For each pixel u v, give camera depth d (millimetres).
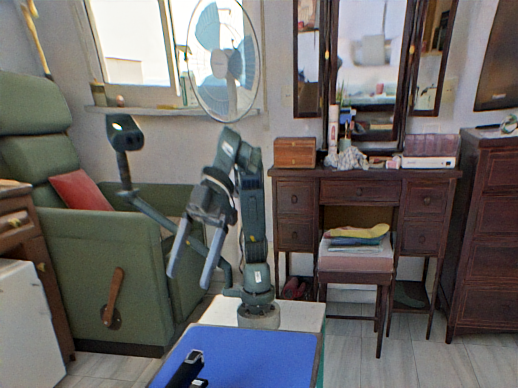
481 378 2071
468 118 2256
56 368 2031
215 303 1453
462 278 2161
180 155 2593
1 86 2013
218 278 2910
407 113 2289
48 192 2203
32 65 2504
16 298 1778
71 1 2381
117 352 2296
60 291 2161
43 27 2457
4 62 2352
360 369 2155
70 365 2229
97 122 2598
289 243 2258
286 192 2145
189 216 815
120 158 1168
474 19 2100
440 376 2091
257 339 1072
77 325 2237
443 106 2250
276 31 2234
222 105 2115
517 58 1939
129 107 2513
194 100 2382
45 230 2017
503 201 1970
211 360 994
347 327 2524
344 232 2044
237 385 910
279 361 986
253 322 1244
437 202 2045
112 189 2524
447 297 2365
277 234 2256
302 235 2227
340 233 2034
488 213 2002
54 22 2434
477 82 2188
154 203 2506
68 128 2390
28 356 1855
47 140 2231
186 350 1033
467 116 2253
